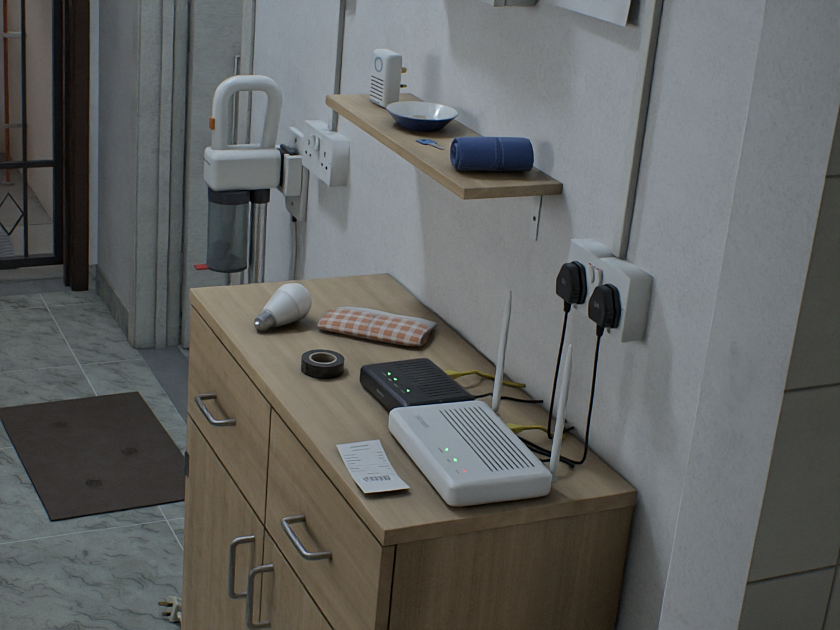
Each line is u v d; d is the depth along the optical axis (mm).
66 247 4582
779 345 1311
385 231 2537
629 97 1819
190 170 4045
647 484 1854
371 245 2598
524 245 2093
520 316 2121
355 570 1815
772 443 1332
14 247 4919
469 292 2264
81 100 4379
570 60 1938
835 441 1363
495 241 2172
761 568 1385
